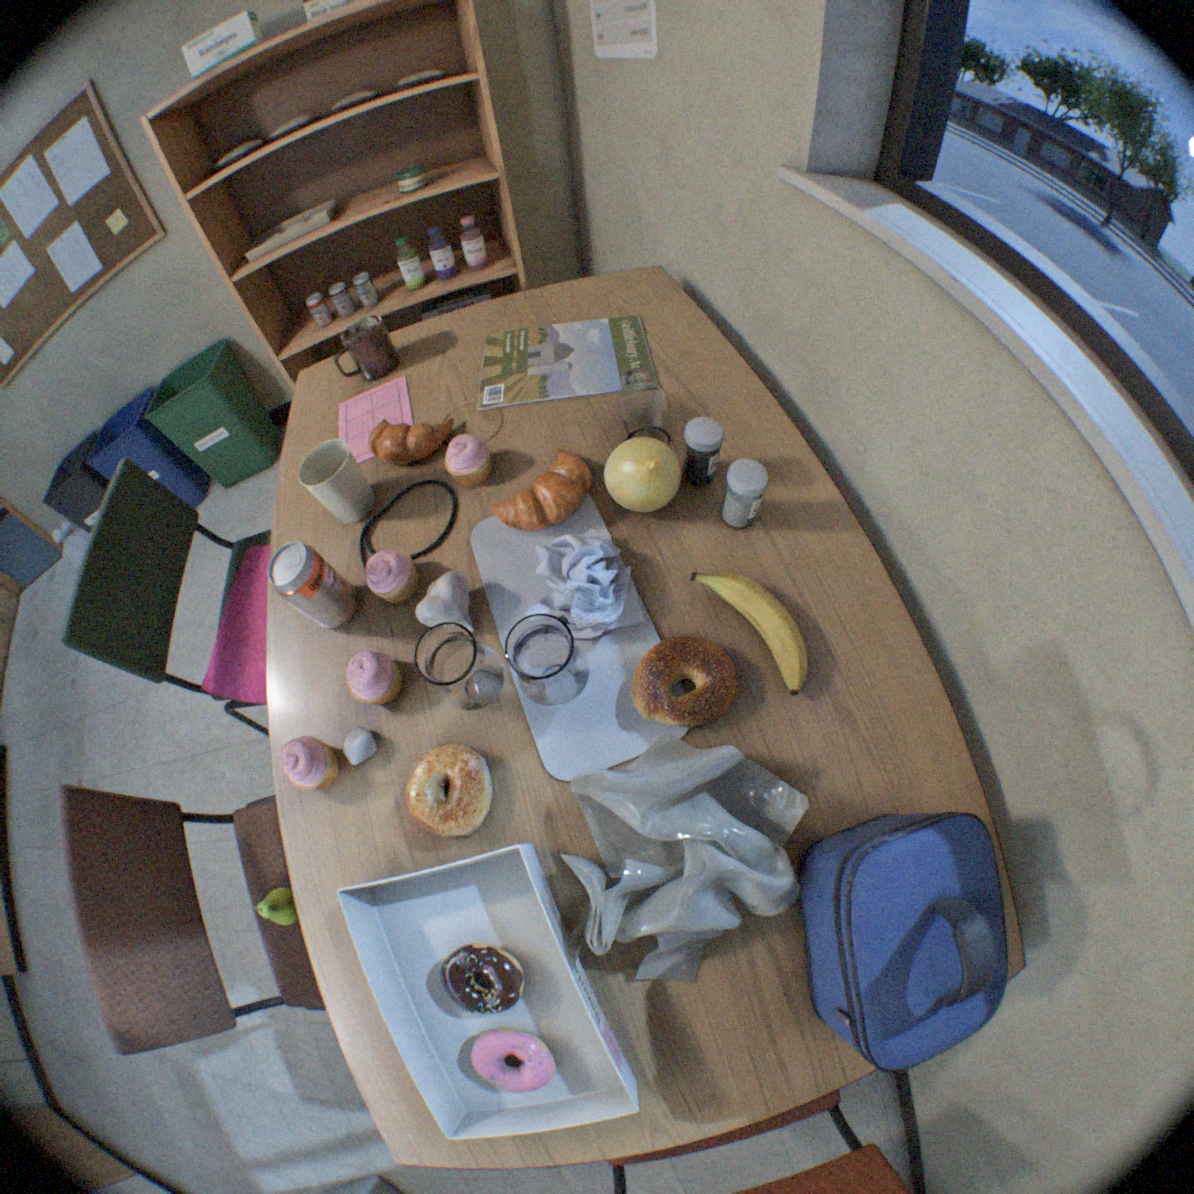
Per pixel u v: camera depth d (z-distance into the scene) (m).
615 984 0.366
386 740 0.487
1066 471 0.275
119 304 0.956
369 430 0.694
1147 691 0.215
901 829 0.298
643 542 0.568
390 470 0.653
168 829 0.533
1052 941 0.301
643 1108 0.294
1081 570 0.284
